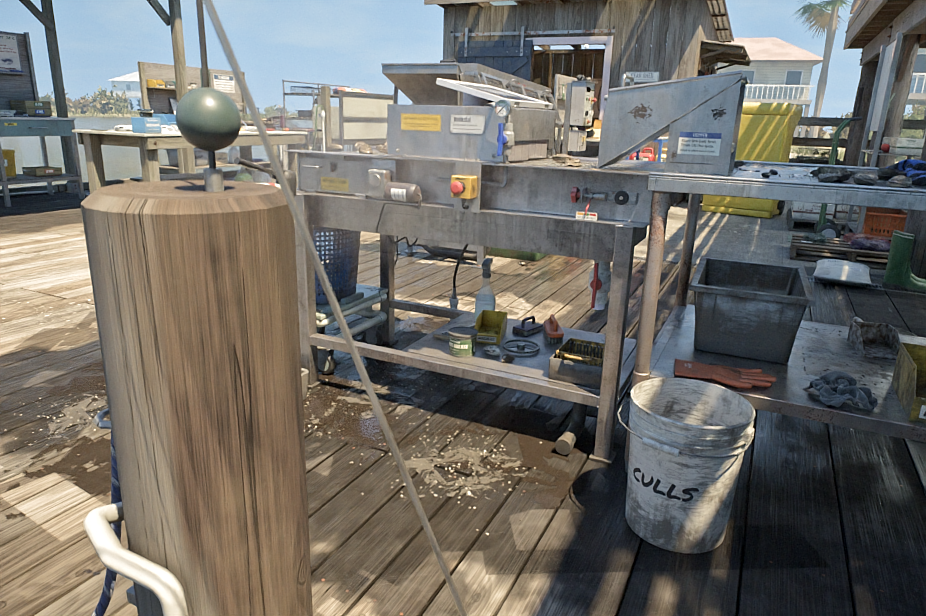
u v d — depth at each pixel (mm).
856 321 2213
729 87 1702
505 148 1958
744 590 1502
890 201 1499
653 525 1635
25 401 2335
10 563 1514
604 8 8333
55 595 1420
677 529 1604
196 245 519
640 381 1884
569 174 1942
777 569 1577
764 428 2309
